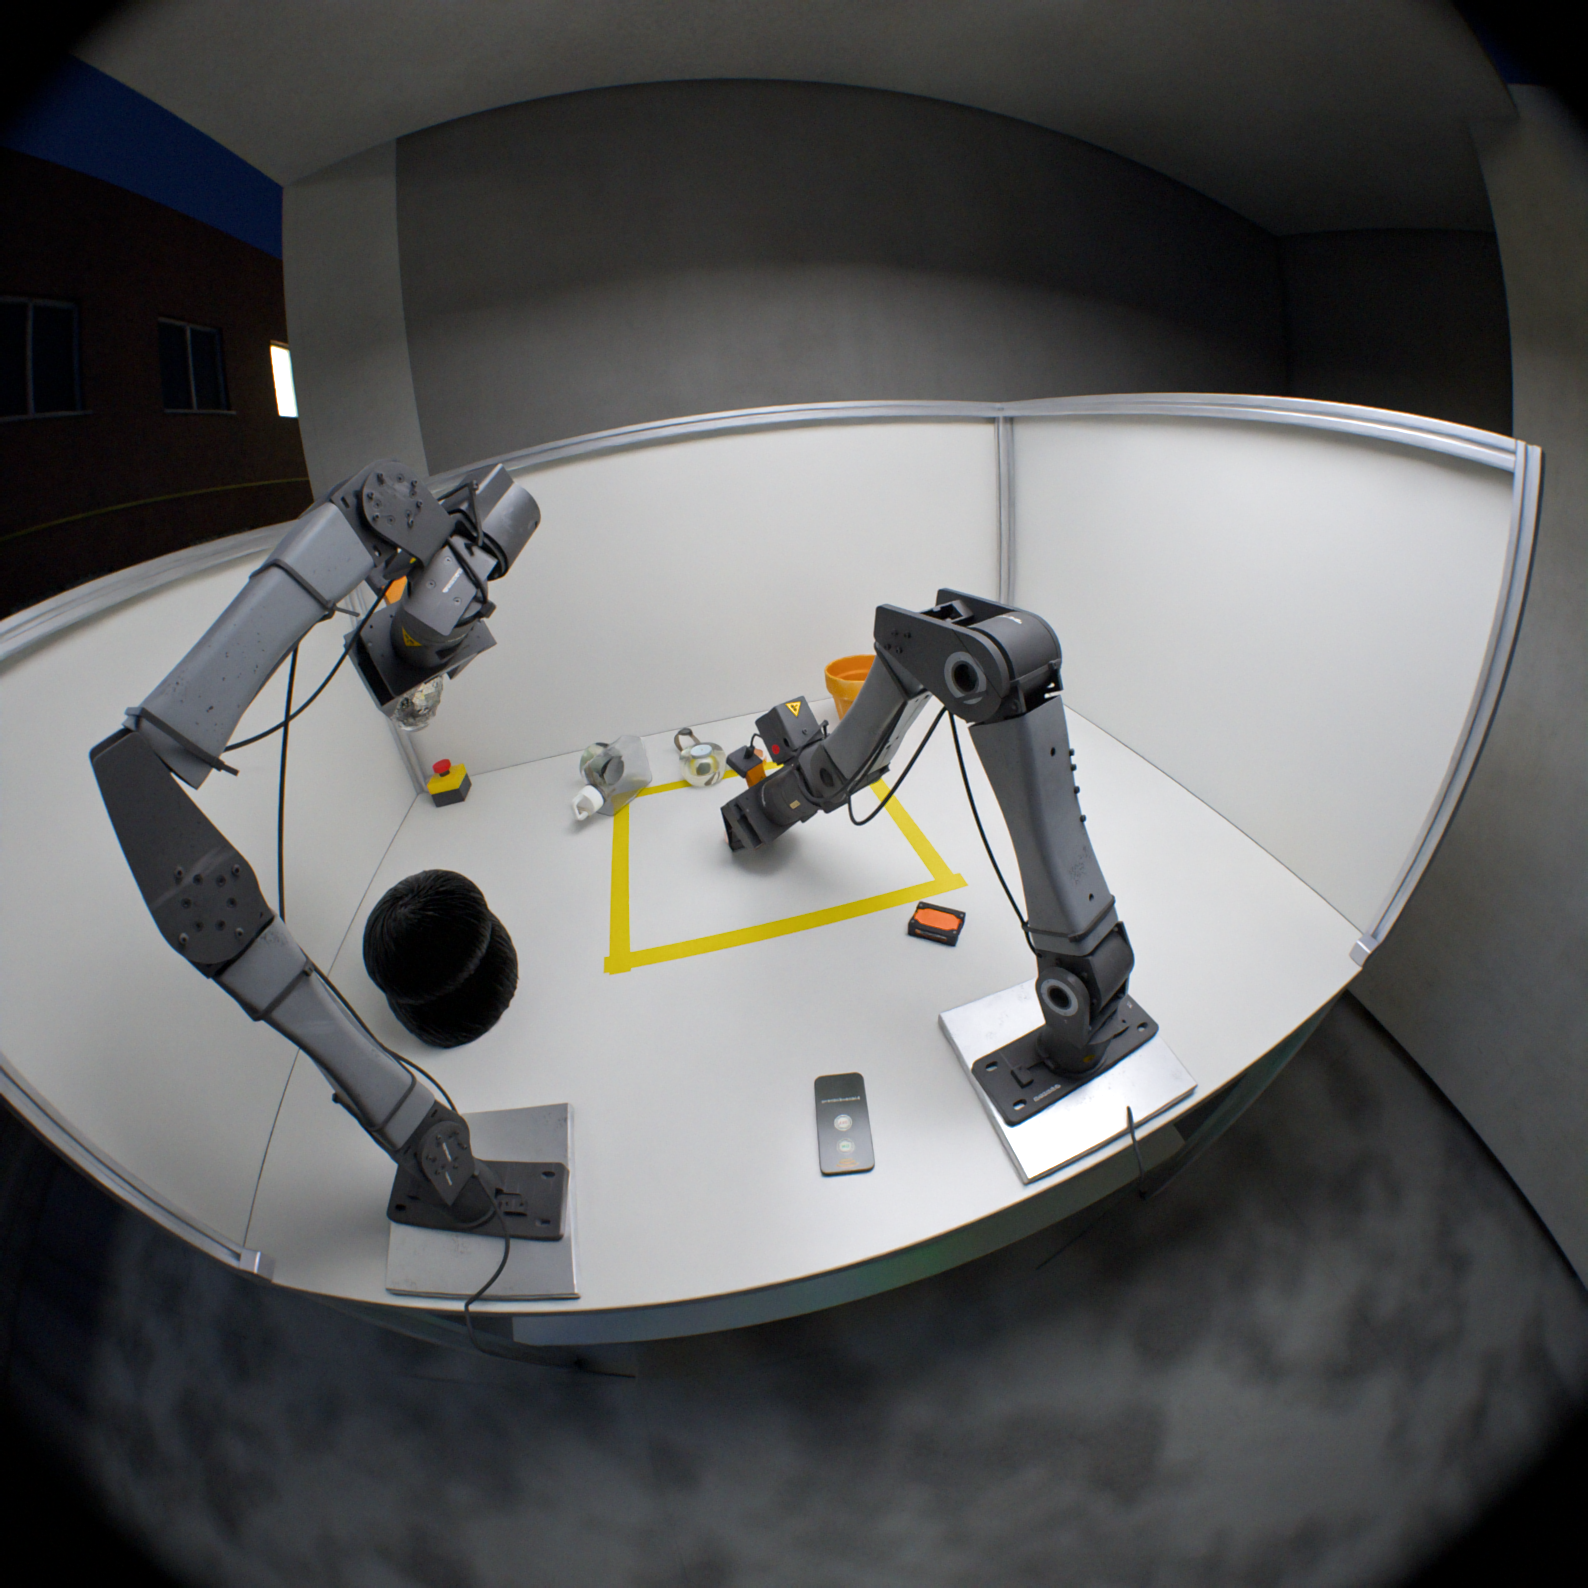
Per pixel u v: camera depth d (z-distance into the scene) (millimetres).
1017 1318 760
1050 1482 416
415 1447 445
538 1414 600
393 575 319
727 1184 415
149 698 167
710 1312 709
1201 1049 444
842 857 790
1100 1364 618
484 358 893
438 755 1089
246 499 4273
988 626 369
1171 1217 855
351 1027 270
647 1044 552
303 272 630
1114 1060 441
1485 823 667
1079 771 904
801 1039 545
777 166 806
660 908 736
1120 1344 642
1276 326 1176
